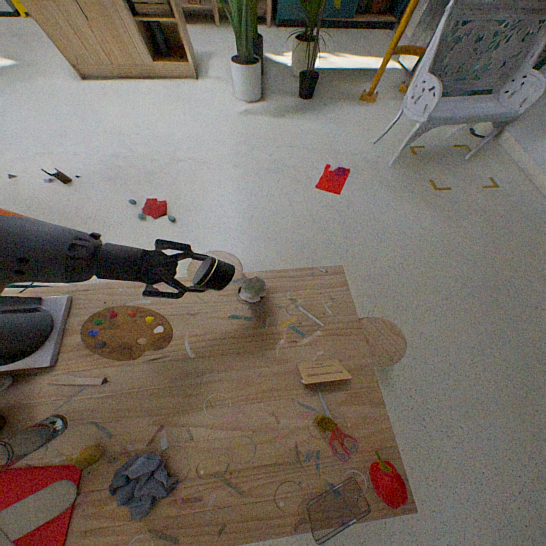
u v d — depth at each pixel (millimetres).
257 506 427
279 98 2274
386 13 3082
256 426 481
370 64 2672
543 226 1714
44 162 1743
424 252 1558
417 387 1188
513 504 1002
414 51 2110
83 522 406
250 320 577
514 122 2001
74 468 434
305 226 1603
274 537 410
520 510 995
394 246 1567
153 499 413
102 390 495
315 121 2139
